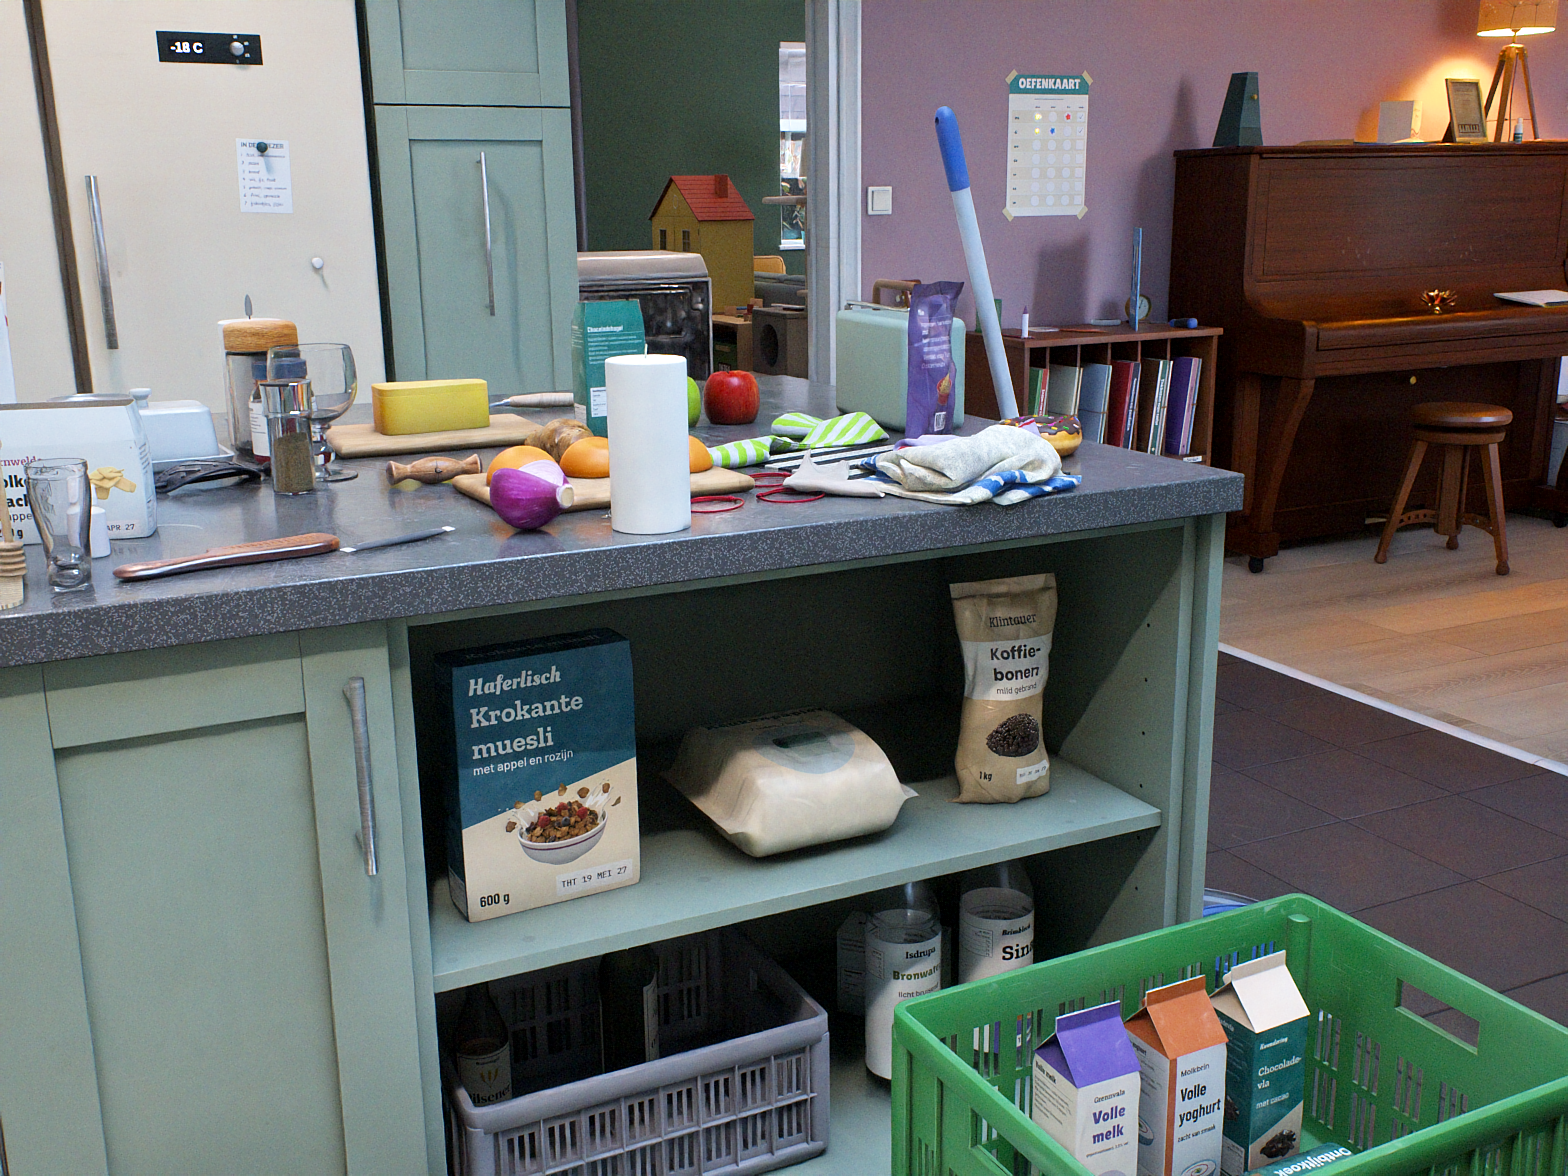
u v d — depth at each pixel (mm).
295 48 3245
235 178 3248
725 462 1685
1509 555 5164
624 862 1568
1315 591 4744
